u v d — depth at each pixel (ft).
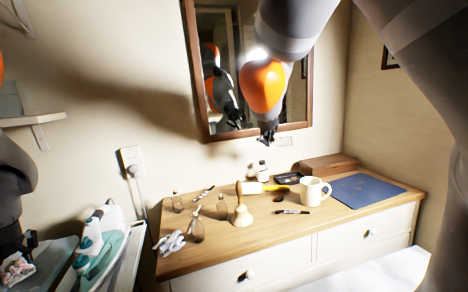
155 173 3.003
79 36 2.347
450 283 0.927
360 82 3.334
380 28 0.810
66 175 2.665
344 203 2.537
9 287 1.881
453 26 0.625
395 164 3.004
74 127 2.555
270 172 3.599
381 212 2.553
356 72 3.375
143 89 2.675
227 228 2.303
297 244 2.253
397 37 0.762
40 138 2.469
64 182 2.679
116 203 2.945
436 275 0.996
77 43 2.358
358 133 3.538
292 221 2.320
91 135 2.632
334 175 3.340
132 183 2.941
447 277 0.945
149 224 3.178
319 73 3.388
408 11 0.689
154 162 2.958
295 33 1.200
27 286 1.894
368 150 3.402
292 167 3.714
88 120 2.580
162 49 2.623
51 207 2.711
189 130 2.991
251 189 2.873
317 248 2.371
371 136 3.305
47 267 2.088
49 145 2.527
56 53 2.327
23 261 2.027
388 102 2.952
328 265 2.510
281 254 2.219
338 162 3.328
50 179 2.624
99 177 2.789
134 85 2.632
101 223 2.307
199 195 3.095
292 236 2.135
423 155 2.640
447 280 0.942
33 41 2.248
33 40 2.246
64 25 2.287
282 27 1.188
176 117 2.890
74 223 2.846
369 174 3.262
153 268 3.397
